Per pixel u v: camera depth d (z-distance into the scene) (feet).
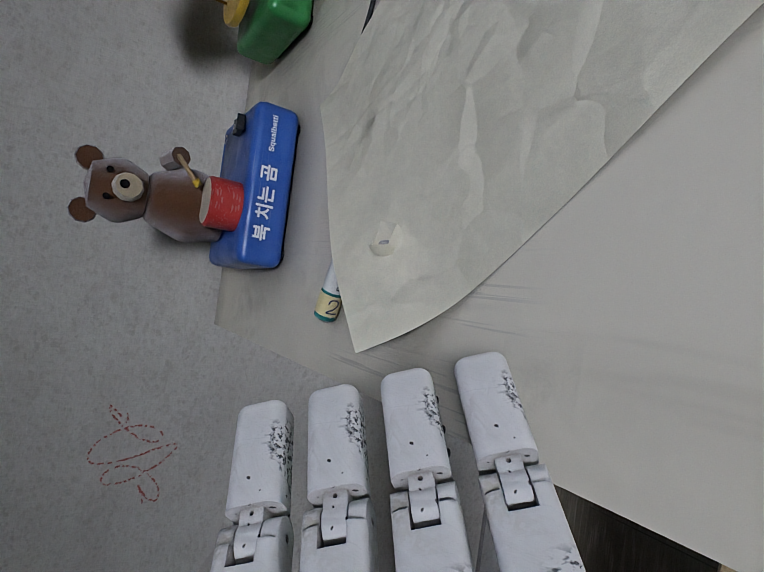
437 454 0.378
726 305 0.441
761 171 0.432
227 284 1.805
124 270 1.762
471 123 0.749
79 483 1.736
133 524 1.835
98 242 1.716
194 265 1.882
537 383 0.599
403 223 0.830
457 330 0.731
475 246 0.713
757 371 0.416
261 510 0.385
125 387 1.789
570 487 0.545
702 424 0.445
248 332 1.537
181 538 1.926
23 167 1.598
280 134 1.322
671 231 0.489
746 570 0.406
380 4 1.053
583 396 0.545
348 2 1.210
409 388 0.422
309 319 1.172
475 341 0.696
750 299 0.426
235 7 1.391
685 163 0.486
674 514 0.455
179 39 1.806
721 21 0.462
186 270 1.868
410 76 0.889
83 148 1.262
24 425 1.644
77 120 1.663
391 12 1.005
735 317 0.434
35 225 1.623
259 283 1.508
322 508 0.378
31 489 1.667
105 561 1.796
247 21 1.479
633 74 0.532
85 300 1.708
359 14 1.150
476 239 0.713
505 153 0.686
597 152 0.563
